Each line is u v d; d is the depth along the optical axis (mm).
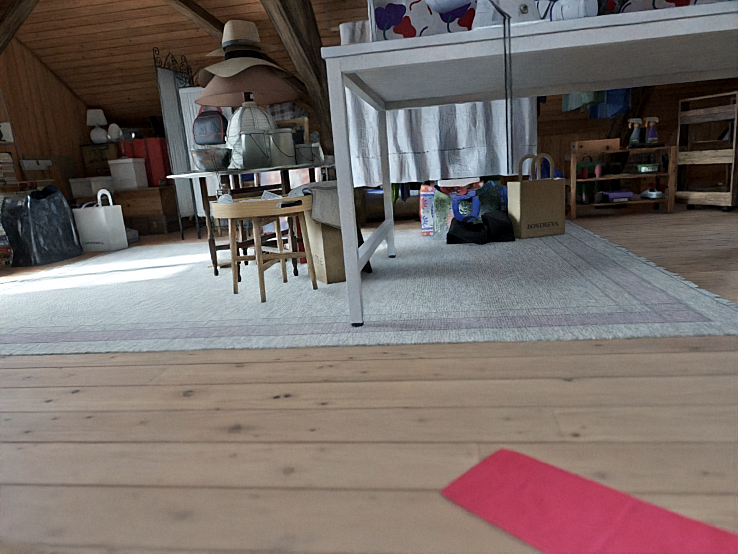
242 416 1144
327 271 2347
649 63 2129
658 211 3973
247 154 2482
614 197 3902
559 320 1599
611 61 2001
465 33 1453
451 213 3390
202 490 885
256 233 2076
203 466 958
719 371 1177
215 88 2344
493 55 1473
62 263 3776
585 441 939
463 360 1361
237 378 1364
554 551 678
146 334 1806
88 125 5849
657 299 1732
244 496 859
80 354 1665
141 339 1753
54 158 5302
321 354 1489
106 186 5347
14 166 4556
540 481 823
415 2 2638
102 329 1915
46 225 3859
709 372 1176
